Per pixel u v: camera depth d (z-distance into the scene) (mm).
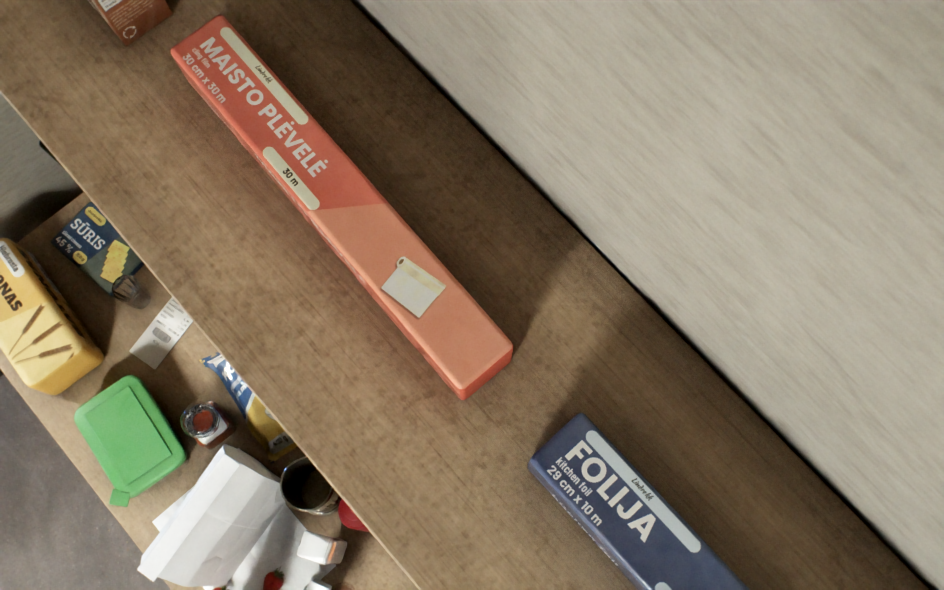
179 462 1450
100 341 1575
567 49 467
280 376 614
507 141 637
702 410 607
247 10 687
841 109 328
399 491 594
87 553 2352
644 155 480
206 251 638
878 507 559
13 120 1466
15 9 688
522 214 644
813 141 354
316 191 601
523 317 624
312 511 1425
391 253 589
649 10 382
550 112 541
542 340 620
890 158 325
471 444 602
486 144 658
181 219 644
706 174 441
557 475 552
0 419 2444
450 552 584
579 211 618
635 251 587
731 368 594
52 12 688
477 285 631
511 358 607
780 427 598
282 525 1493
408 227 595
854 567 581
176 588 1468
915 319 383
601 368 615
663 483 595
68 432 1534
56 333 1471
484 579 580
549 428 605
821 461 581
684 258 532
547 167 609
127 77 673
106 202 647
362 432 604
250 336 622
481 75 589
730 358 584
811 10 305
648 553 540
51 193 1675
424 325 577
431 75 669
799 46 322
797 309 463
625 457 557
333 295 629
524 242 639
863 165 340
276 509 1475
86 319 1586
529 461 572
